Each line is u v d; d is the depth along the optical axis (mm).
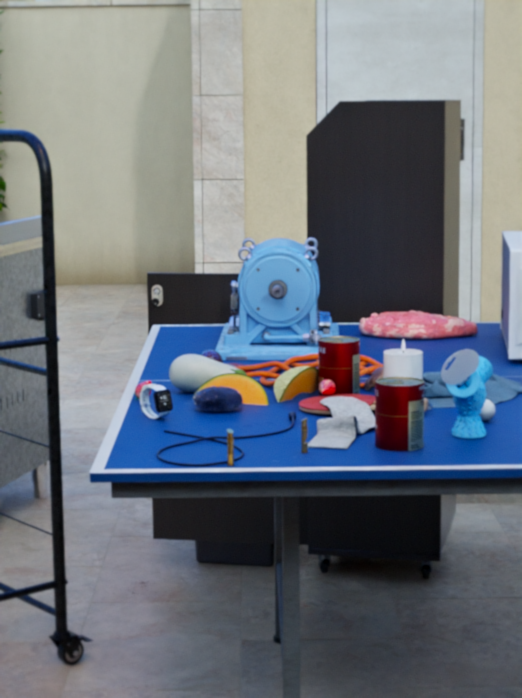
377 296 3990
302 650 3625
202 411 2762
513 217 7176
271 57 7042
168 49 10562
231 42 6990
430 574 4192
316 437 2525
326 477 2318
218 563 4305
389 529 4090
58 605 3502
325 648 3636
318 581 4143
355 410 2684
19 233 4669
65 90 10606
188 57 10572
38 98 10614
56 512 3464
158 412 2680
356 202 3960
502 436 2534
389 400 2425
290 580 2603
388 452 2429
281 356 3294
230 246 7151
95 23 10528
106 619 3854
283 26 7018
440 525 4058
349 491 2353
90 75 10589
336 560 4330
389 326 3564
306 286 3323
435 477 2319
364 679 3439
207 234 7141
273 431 2591
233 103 7037
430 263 3945
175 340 3574
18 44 10549
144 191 10730
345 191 3962
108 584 4134
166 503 4219
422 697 3330
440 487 2352
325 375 2875
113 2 10477
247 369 3159
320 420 2562
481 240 7195
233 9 6992
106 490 5131
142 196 10736
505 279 3452
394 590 4060
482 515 4777
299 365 3176
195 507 4207
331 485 2351
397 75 7049
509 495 4917
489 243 7196
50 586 3480
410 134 3900
